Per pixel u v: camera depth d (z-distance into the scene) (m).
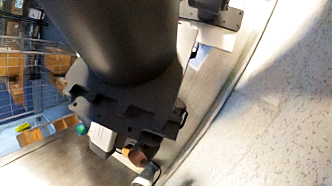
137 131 0.055
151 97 0.057
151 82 0.060
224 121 0.242
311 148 0.052
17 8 1.060
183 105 0.337
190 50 0.071
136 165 0.367
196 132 0.368
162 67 0.059
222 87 0.345
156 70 0.057
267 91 0.141
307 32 0.091
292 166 0.059
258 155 0.101
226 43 0.307
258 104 0.149
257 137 0.118
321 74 0.064
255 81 0.190
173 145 0.426
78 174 0.443
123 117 0.058
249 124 0.148
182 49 0.071
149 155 0.351
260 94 0.156
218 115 0.302
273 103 0.118
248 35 0.294
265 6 0.249
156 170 0.476
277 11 0.194
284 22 0.153
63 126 1.311
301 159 0.055
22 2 1.086
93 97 0.056
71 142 0.568
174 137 0.054
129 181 0.553
